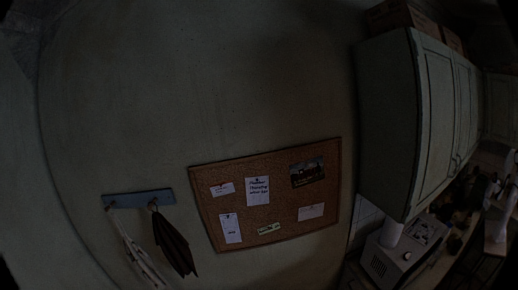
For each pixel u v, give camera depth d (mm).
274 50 572
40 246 229
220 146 612
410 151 410
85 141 520
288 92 608
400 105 427
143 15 468
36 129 405
